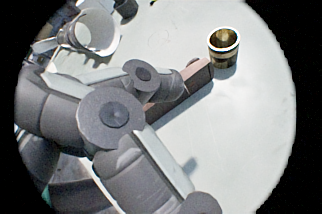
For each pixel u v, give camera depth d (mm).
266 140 146
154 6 329
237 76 183
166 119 221
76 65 457
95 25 379
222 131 175
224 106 182
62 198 377
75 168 1461
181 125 206
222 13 222
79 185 474
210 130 183
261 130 152
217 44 194
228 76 190
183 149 194
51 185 393
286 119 138
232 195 148
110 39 367
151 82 54
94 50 376
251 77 173
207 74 178
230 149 164
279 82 152
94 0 382
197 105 202
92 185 516
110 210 1079
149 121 217
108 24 345
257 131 154
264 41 173
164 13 300
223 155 167
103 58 372
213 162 170
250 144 154
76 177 1414
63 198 380
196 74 166
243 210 135
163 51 266
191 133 195
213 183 163
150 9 333
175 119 213
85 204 438
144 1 362
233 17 209
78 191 446
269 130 147
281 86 150
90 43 431
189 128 199
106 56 367
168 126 216
